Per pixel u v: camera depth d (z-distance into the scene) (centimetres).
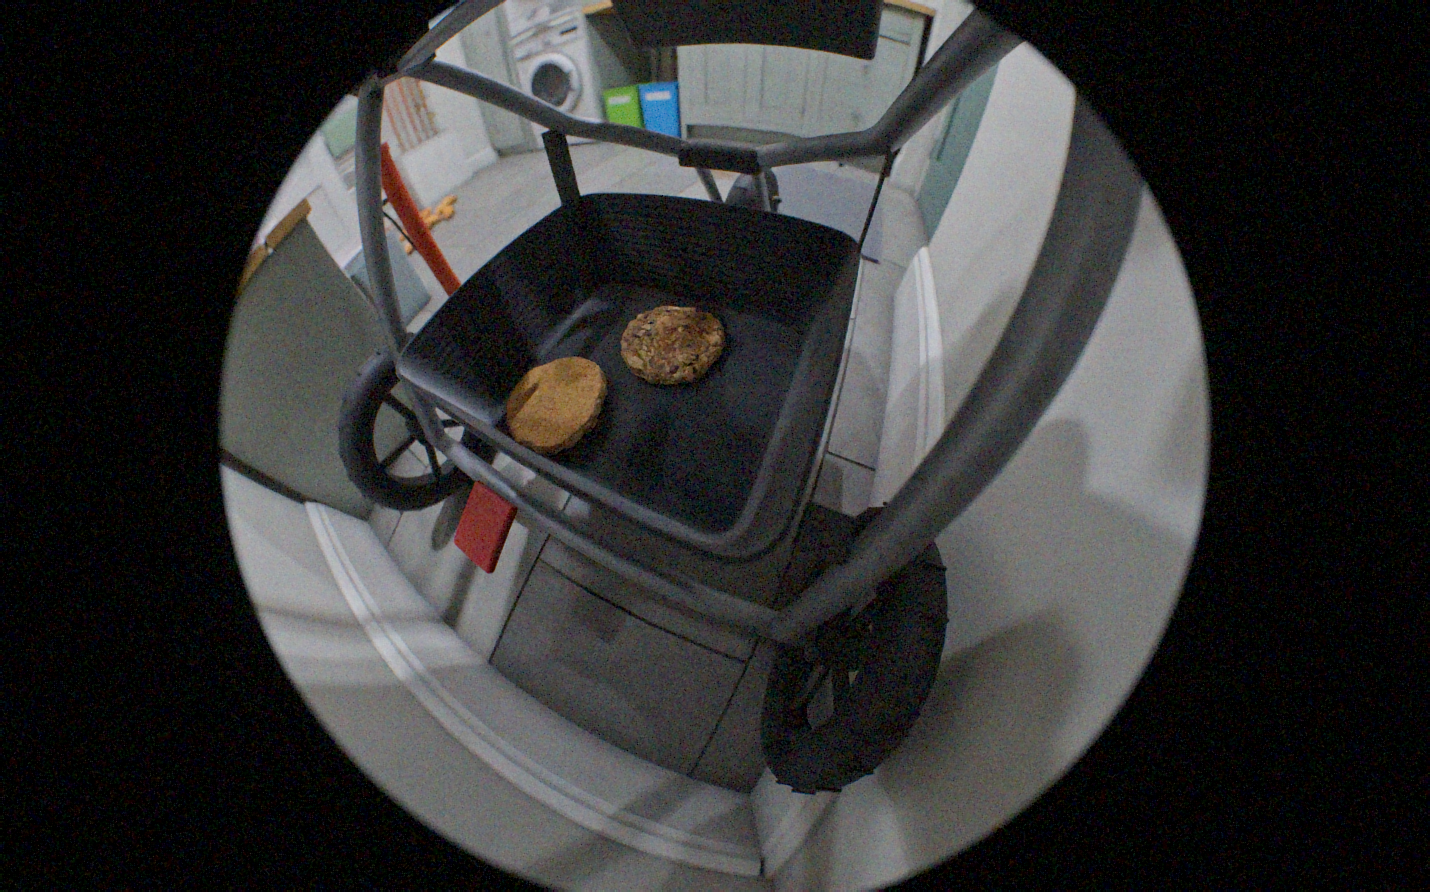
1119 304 7.4
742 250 31.0
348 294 24.1
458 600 32.1
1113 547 6.1
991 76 25.3
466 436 39.0
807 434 16.7
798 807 13.9
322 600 13.8
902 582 14.5
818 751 11.1
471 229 86.3
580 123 21.9
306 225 12.3
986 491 18.6
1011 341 6.1
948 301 34.9
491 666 28.1
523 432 26.7
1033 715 5.6
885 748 9.0
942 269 38.7
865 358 51.6
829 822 10.9
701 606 22.5
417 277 57.7
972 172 28.0
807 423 17.8
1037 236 15.3
